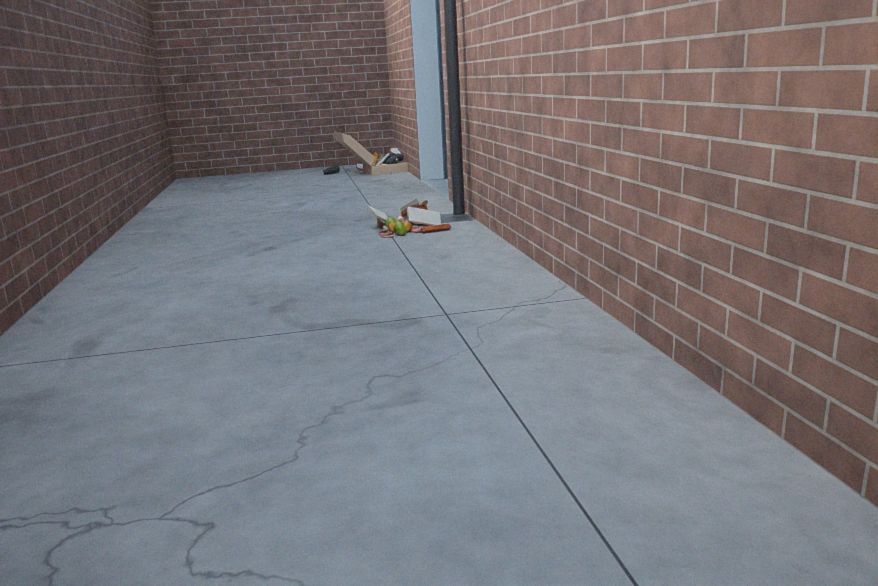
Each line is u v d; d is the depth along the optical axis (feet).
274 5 19.871
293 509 4.321
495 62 10.352
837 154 4.011
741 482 4.333
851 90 3.850
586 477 4.492
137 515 4.331
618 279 7.084
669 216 5.963
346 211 14.033
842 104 3.927
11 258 8.278
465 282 8.836
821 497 4.129
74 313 8.447
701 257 5.547
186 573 3.786
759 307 4.889
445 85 13.743
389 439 5.105
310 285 9.074
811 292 4.355
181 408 5.772
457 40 11.914
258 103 20.534
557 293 8.208
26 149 9.110
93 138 12.332
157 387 6.205
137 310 8.430
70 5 11.695
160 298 8.867
